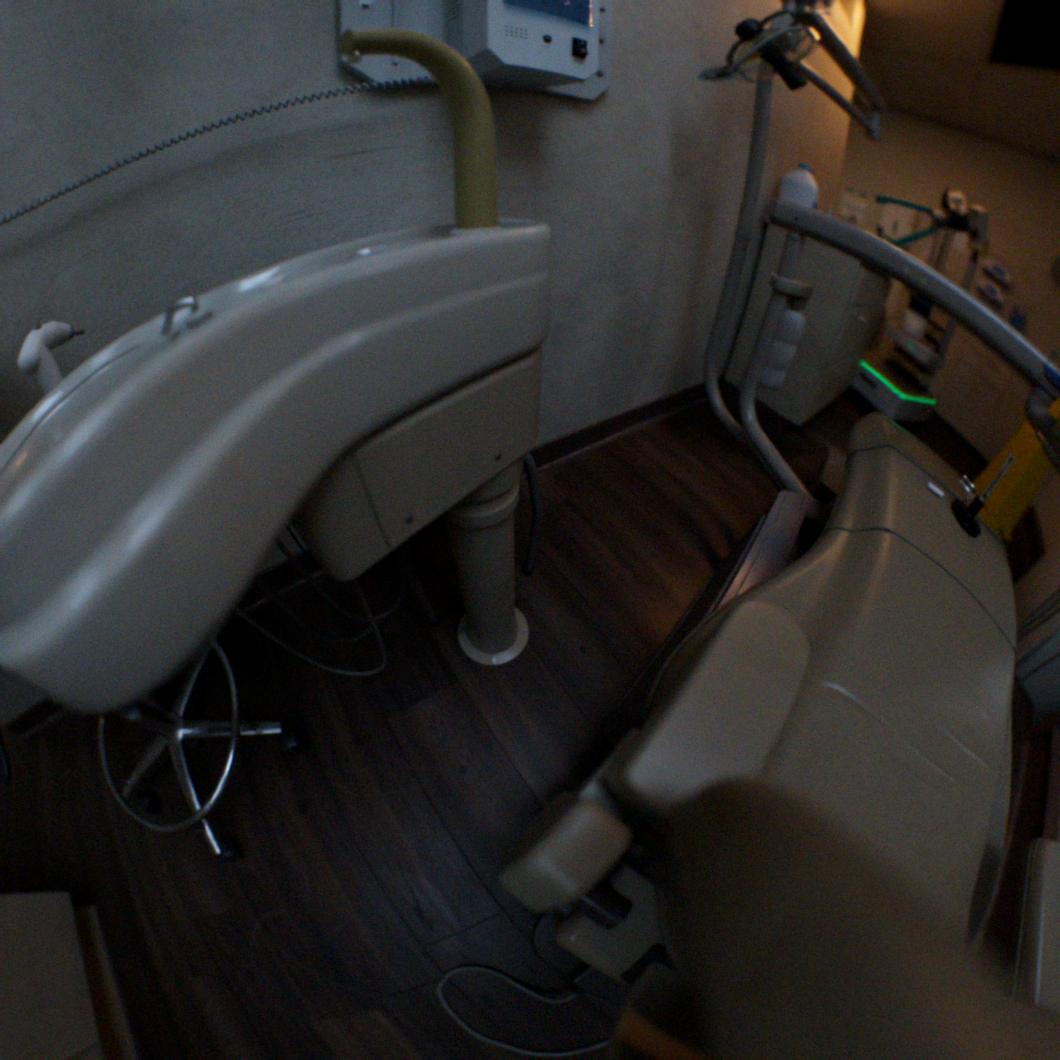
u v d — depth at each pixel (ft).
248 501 0.525
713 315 3.960
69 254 0.621
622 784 0.664
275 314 0.508
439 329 0.803
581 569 3.196
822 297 3.139
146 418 0.345
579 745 2.267
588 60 0.988
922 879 0.374
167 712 1.776
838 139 2.525
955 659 0.804
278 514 0.606
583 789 0.770
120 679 0.343
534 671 2.617
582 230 2.369
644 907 0.774
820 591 1.198
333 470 0.805
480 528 1.617
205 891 1.239
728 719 0.722
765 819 0.211
